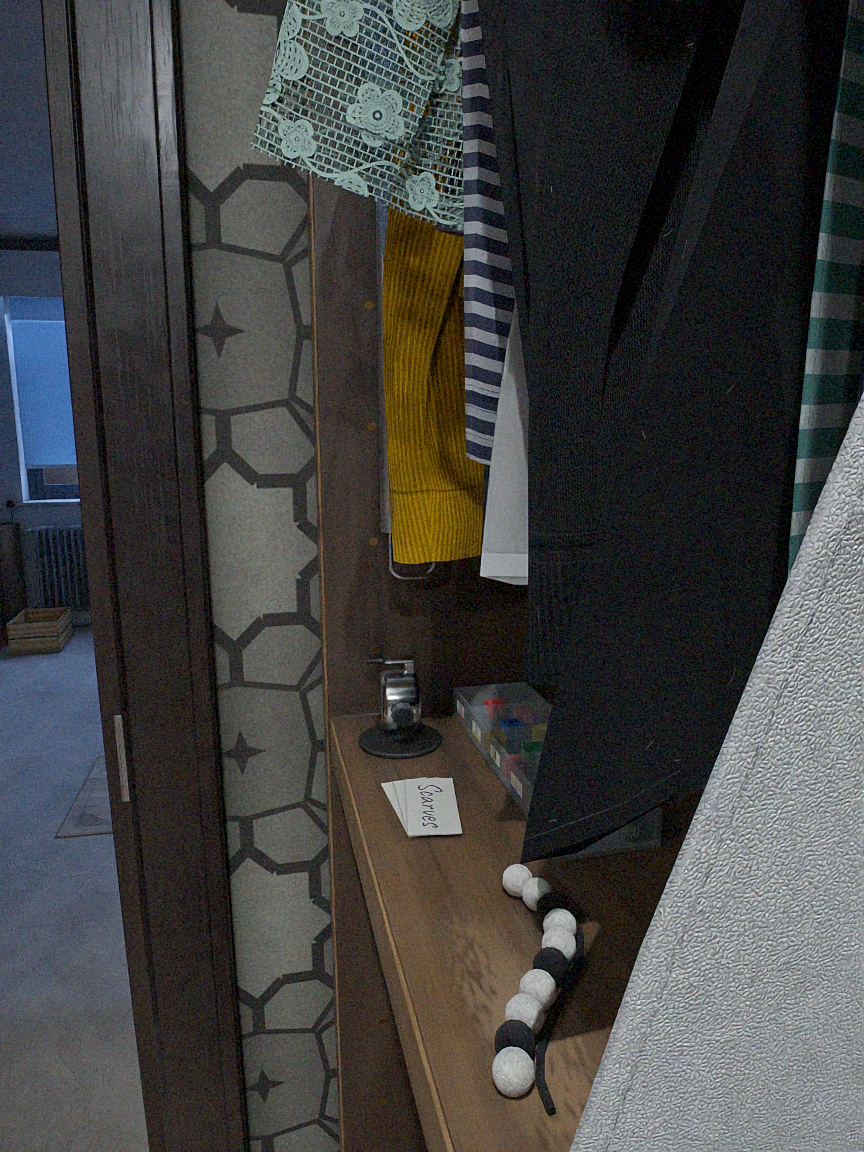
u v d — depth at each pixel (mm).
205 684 637
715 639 229
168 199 559
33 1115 1518
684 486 216
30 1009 1806
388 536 611
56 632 4711
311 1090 770
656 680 225
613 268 244
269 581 659
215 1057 714
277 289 614
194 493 605
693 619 226
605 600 217
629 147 237
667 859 442
